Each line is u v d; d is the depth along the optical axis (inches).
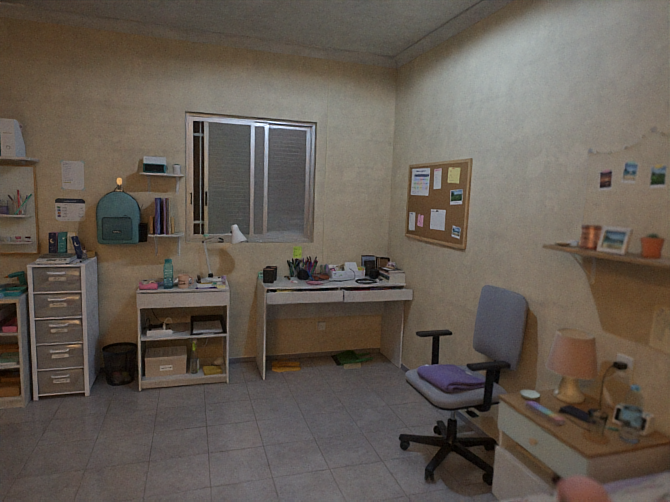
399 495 90.99
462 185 121.58
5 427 110.59
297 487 92.26
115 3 120.40
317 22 128.41
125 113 137.21
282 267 158.06
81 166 135.56
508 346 98.55
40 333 129.50
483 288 109.49
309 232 161.82
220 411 122.61
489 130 111.39
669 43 69.52
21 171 130.39
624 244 70.41
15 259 133.66
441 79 132.57
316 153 156.32
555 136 91.27
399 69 159.12
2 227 130.81
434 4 113.48
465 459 104.42
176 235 137.81
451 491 92.83
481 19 114.23
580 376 76.81
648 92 72.73
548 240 93.15
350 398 133.39
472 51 117.99
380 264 166.28
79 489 89.17
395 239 162.67
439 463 97.93
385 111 161.76
